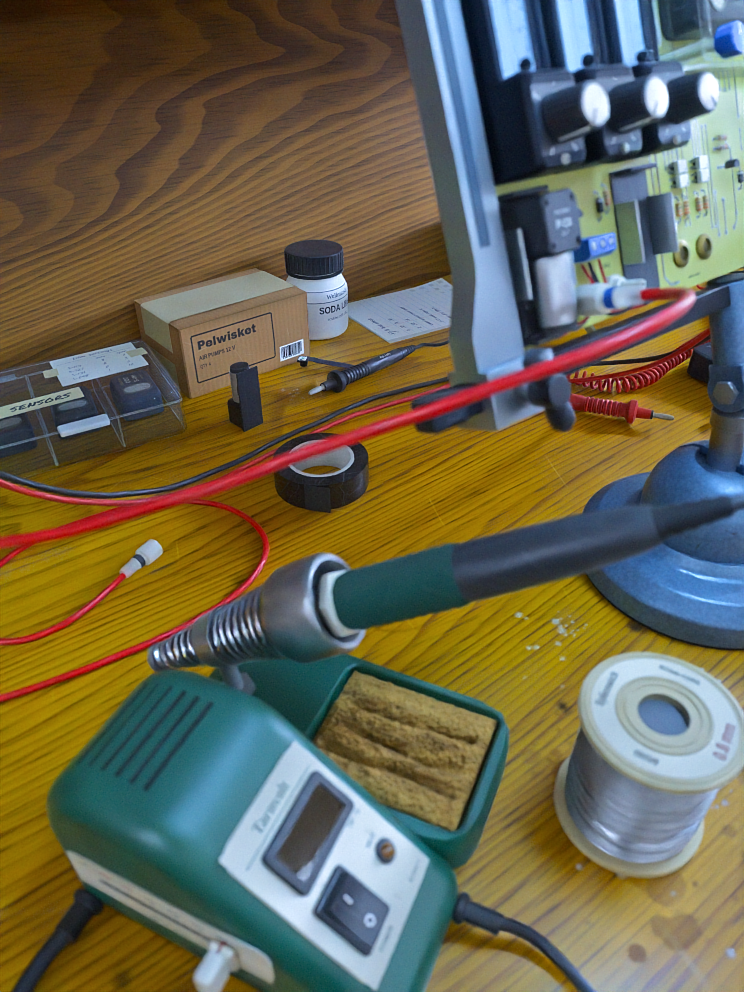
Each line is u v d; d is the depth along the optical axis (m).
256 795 0.213
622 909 0.250
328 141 0.617
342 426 0.520
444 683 0.333
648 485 0.374
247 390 0.498
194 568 0.398
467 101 0.220
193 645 0.271
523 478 0.466
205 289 0.580
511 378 0.192
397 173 0.674
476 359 0.236
